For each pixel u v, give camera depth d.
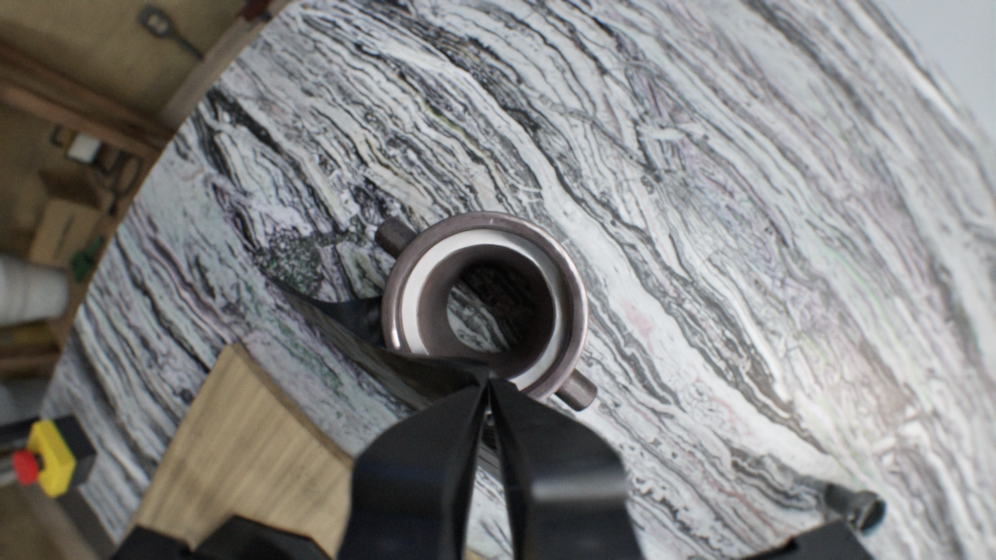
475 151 0.289
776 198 0.280
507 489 0.098
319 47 0.300
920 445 0.259
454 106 0.292
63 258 0.766
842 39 0.287
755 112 0.285
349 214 0.289
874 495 0.213
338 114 0.295
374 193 0.290
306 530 0.259
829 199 0.278
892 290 0.271
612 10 0.294
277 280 0.238
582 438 0.077
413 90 0.294
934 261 0.270
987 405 0.255
